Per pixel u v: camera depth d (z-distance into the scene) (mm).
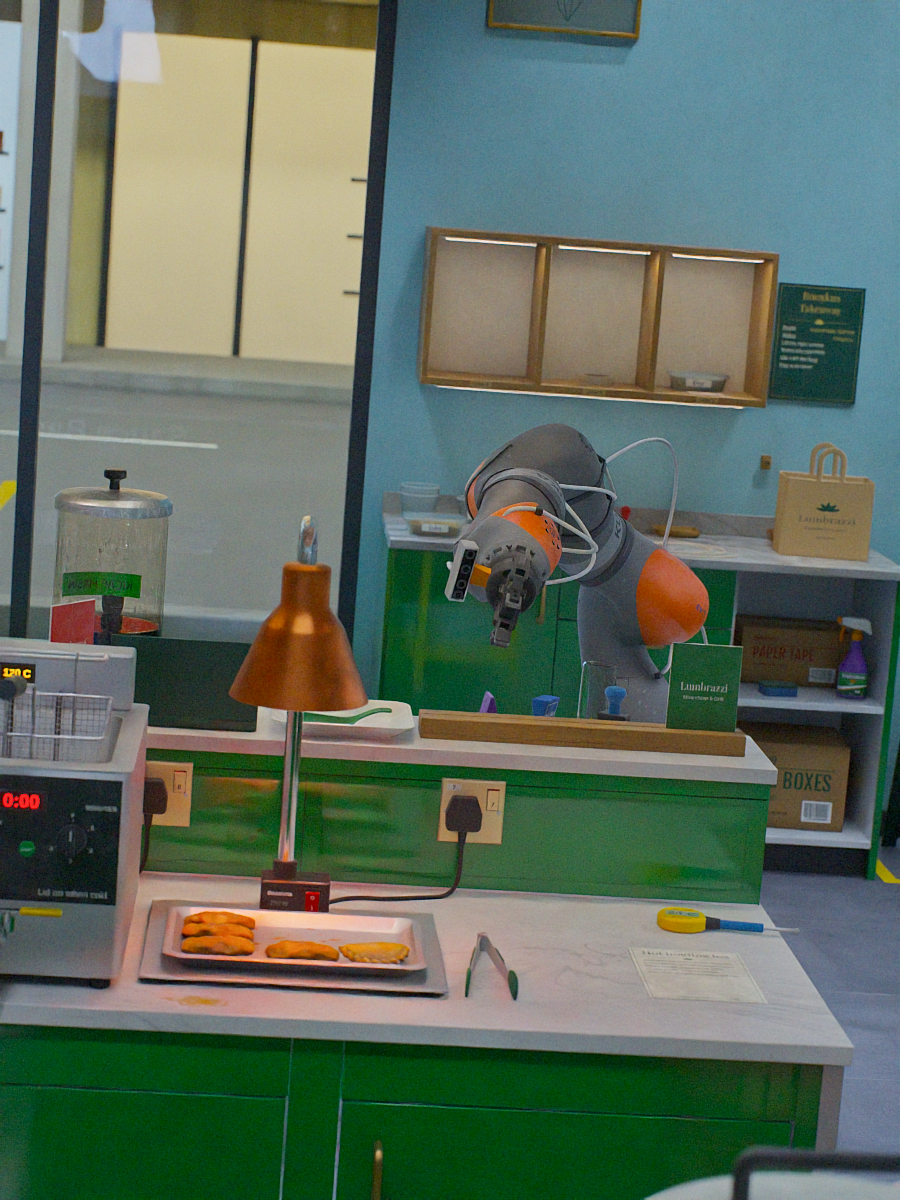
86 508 3779
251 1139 3043
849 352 7361
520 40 7170
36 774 3005
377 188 7230
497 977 3223
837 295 7333
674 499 4659
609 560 4475
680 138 7242
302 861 3587
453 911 3501
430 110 7185
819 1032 3102
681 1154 3080
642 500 7400
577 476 4313
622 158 7240
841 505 7049
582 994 3180
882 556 7202
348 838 3586
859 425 7405
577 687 6930
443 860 3600
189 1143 3039
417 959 3169
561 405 7341
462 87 7180
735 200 7279
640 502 7400
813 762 7124
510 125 7206
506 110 7198
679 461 7389
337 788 3574
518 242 7006
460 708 6918
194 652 3558
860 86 7251
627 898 3624
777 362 7352
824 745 7124
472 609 6877
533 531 3926
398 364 7292
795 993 3250
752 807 3616
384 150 7214
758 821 3620
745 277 7305
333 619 3162
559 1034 3034
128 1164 3038
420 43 7154
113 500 3783
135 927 3318
